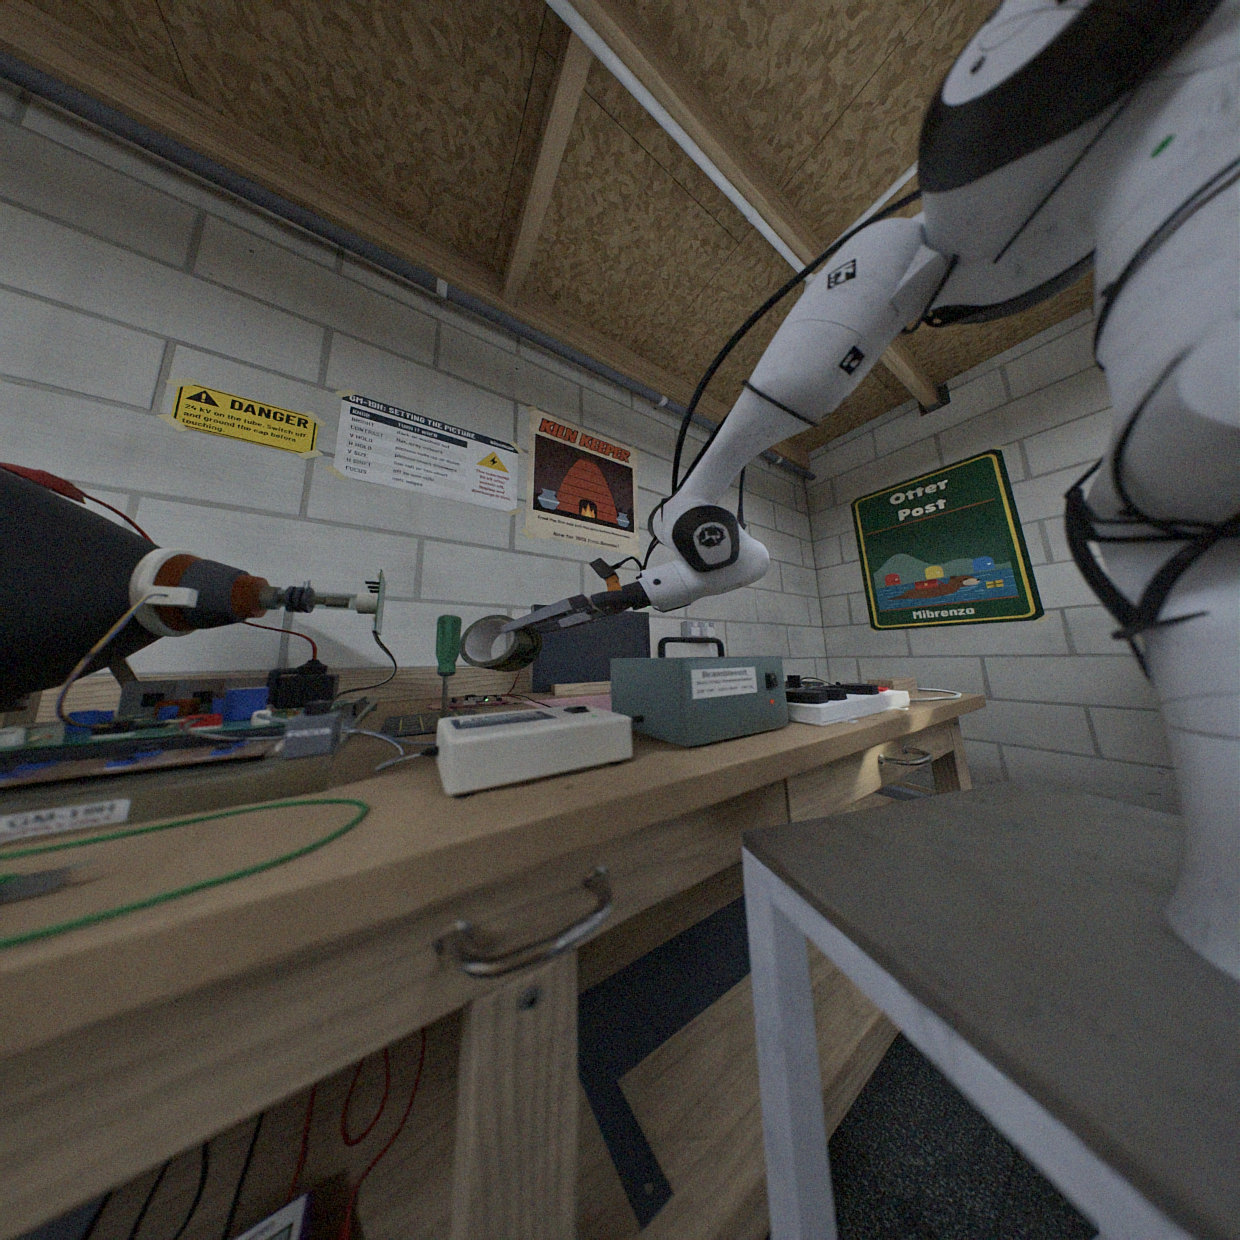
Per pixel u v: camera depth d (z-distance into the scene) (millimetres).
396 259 865
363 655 758
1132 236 190
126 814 198
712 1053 394
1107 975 151
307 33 643
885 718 487
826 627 1856
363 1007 176
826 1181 224
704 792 271
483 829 188
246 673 643
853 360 317
